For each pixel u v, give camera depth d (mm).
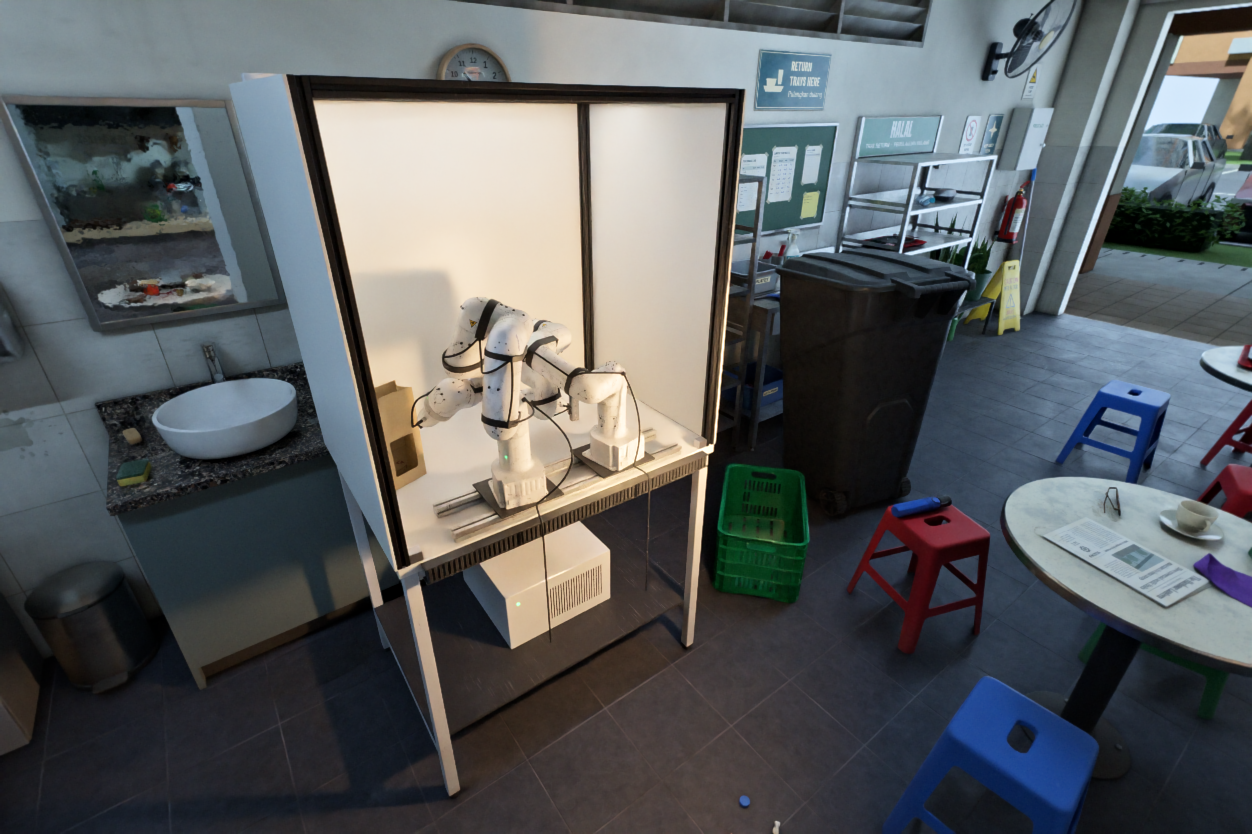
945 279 2501
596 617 2070
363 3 2035
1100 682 1795
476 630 2018
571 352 2249
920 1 3797
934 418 3906
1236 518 1749
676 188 1669
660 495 3117
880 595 2485
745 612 2396
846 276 2491
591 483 1601
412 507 1540
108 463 1889
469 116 1722
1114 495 1847
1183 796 1780
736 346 3888
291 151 987
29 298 1818
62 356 1912
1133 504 1806
